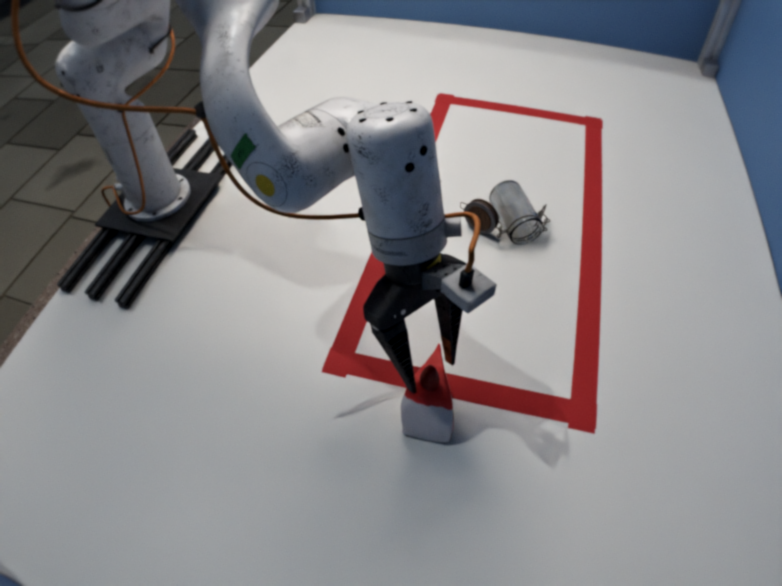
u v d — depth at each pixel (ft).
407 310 1.610
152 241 2.770
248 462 1.976
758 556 1.650
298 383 2.195
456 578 1.691
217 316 2.431
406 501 1.869
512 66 3.887
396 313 1.583
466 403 2.115
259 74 3.920
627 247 2.641
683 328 2.308
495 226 2.613
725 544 1.693
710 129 3.344
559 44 4.143
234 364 2.261
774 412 2.012
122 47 2.118
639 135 3.285
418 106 1.311
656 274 2.520
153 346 2.330
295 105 3.593
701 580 1.622
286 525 1.820
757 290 2.436
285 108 3.573
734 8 3.430
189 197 2.862
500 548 1.749
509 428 2.038
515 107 3.500
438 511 1.842
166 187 2.707
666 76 3.815
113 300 2.512
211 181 2.944
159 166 2.603
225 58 1.212
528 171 3.049
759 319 2.322
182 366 2.259
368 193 1.370
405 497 1.879
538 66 3.887
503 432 2.029
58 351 2.321
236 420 2.091
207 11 1.245
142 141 2.438
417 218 1.392
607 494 1.850
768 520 1.730
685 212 2.806
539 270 2.556
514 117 3.422
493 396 2.129
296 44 4.238
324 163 1.341
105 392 2.179
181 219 2.747
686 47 3.922
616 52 4.064
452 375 2.198
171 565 1.723
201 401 2.148
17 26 1.084
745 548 1.675
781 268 2.453
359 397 2.147
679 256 2.593
